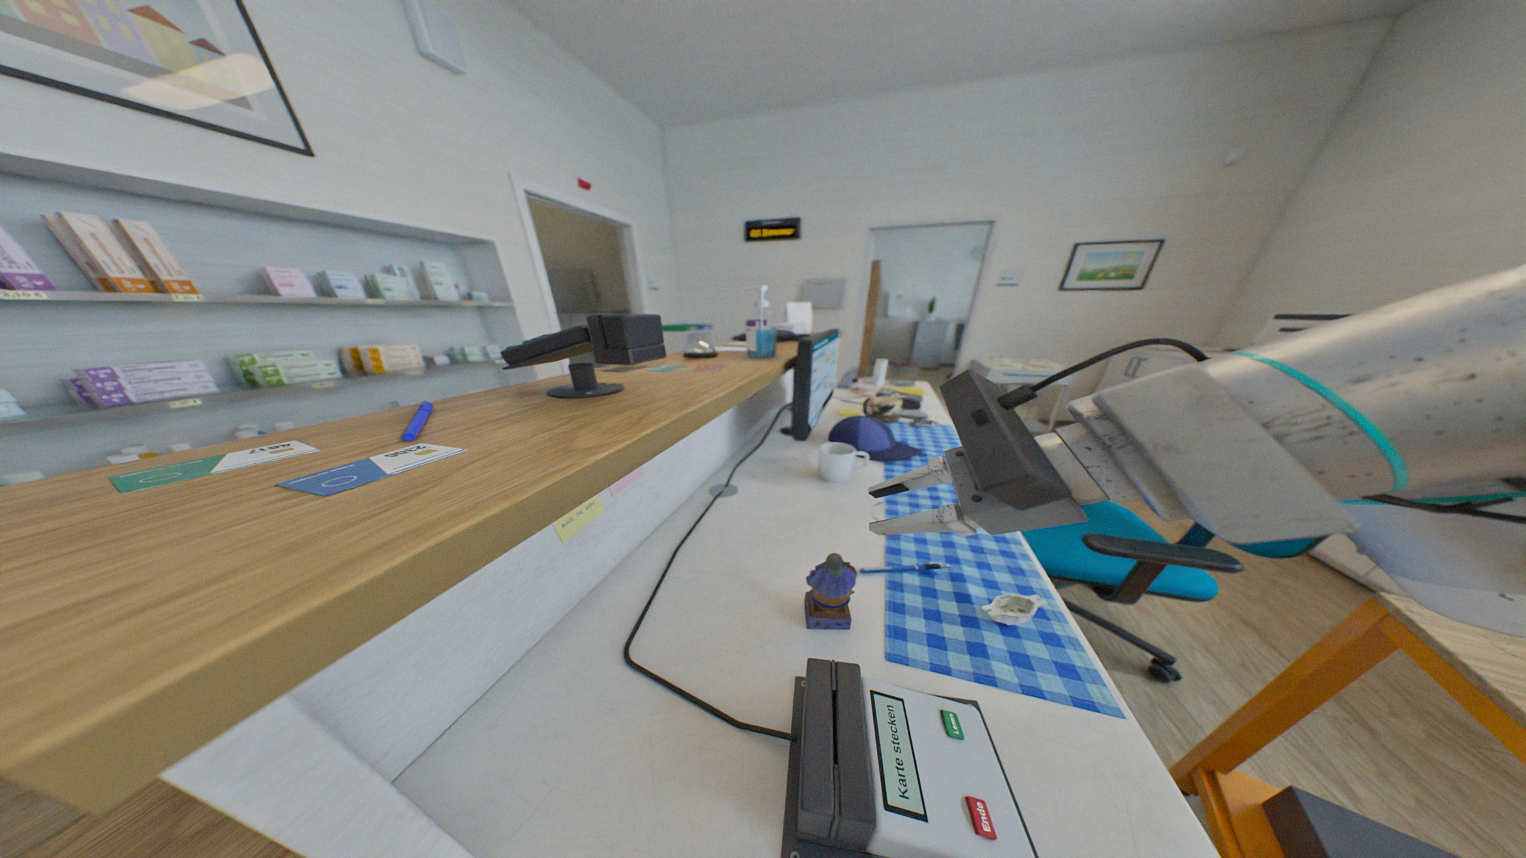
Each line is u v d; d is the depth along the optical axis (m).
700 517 0.685
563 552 0.456
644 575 0.544
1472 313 0.133
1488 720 0.380
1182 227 2.419
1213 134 2.202
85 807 0.104
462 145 1.674
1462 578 0.183
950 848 0.242
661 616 0.471
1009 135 2.445
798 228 3.005
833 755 0.270
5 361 0.850
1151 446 0.163
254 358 1.136
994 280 2.833
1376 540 0.207
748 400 1.067
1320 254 2.041
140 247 0.897
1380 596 0.508
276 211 1.142
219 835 0.275
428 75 1.523
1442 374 0.131
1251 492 0.147
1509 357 0.124
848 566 0.427
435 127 1.570
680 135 2.967
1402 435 0.136
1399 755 0.820
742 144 2.879
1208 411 0.153
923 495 0.775
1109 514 1.104
